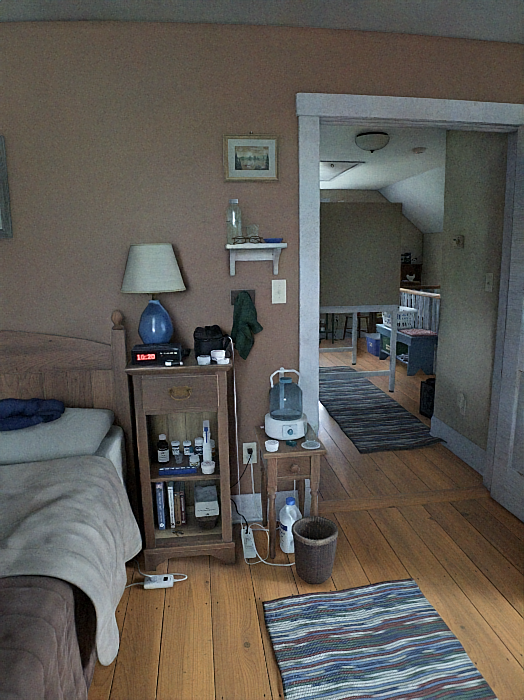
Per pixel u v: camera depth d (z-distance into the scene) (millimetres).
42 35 1958
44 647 905
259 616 1818
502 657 1577
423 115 2210
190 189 2162
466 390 3156
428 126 2283
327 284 4492
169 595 1941
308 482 2500
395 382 5169
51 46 1971
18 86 1985
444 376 3446
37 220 2101
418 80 2197
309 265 2282
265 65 2100
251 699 1455
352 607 1847
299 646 1659
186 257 2218
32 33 1951
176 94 2076
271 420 2189
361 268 4501
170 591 1965
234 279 2266
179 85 2071
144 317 2057
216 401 1985
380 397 4614
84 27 1974
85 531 1275
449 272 3311
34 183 2070
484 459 2939
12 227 2093
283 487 2506
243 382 2369
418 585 1969
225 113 2118
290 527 2185
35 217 2098
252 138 2141
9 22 1930
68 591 1086
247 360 2350
